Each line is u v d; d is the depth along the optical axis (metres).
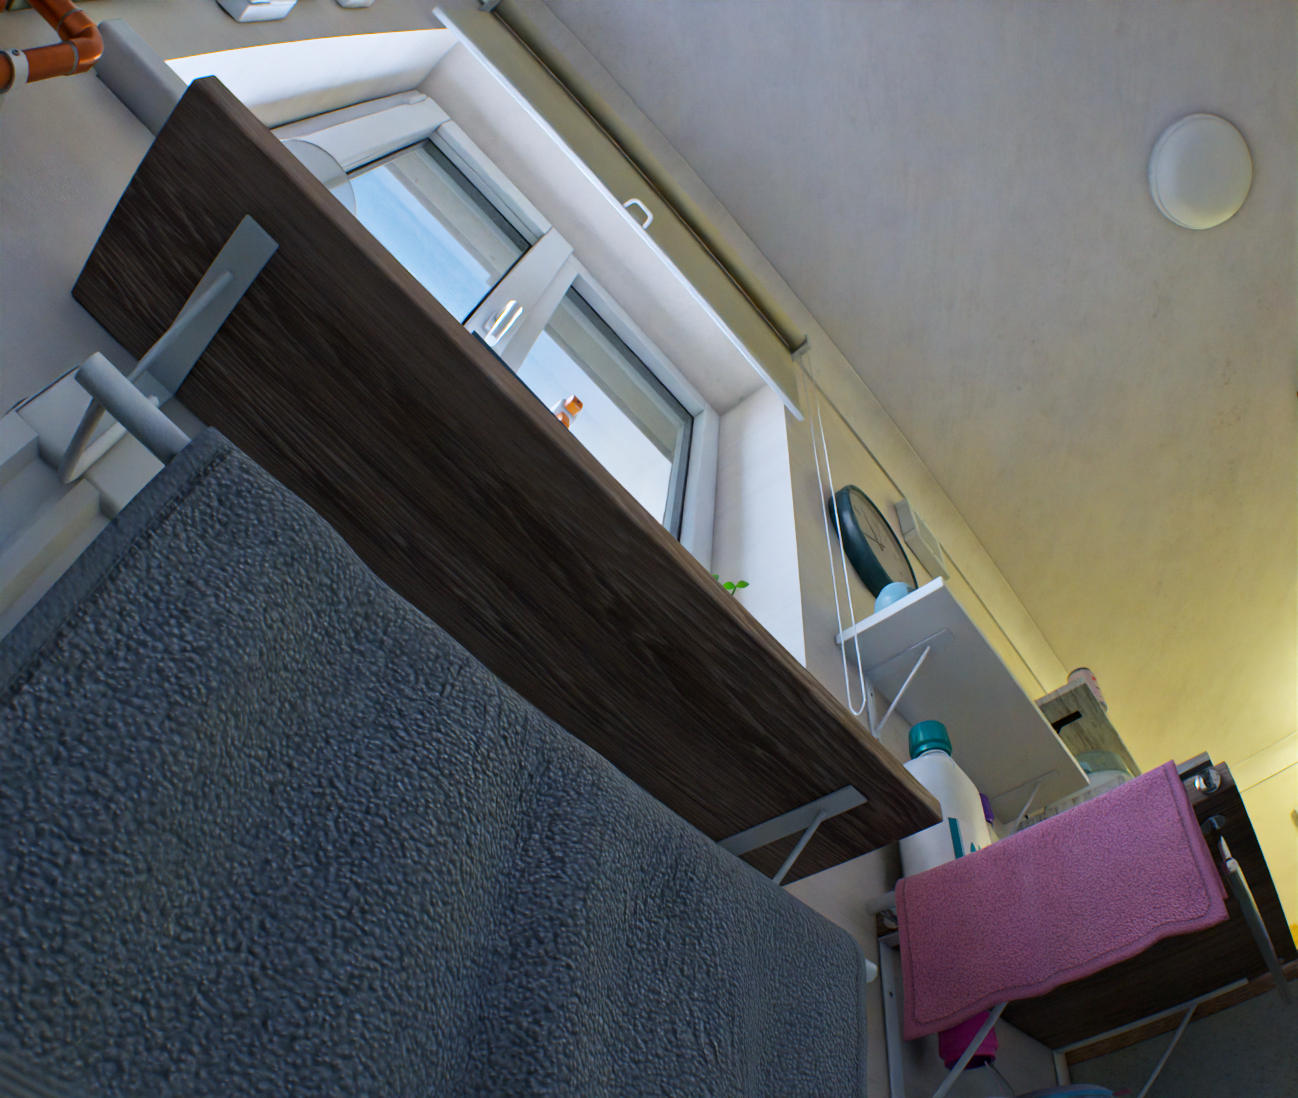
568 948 0.224
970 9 1.422
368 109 1.136
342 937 0.175
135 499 0.189
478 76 1.321
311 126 0.973
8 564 0.211
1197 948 0.771
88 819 0.136
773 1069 0.278
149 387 0.393
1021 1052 0.874
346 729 0.220
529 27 1.398
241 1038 0.143
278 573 0.216
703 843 0.318
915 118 1.573
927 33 1.463
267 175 0.336
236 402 0.410
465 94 1.341
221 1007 0.145
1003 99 1.527
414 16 1.063
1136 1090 0.879
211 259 0.361
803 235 1.749
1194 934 0.748
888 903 0.713
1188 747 2.694
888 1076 0.622
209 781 0.170
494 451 0.421
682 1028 0.245
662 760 0.560
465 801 0.231
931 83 1.525
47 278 0.362
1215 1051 0.840
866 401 1.970
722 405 1.697
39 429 0.240
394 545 0.462
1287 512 2.068
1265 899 0.707
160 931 0.143
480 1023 0.201
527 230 1.397
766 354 1.552
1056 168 1.601
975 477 2.086
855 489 1.463
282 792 0.193
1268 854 2.481
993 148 1.593
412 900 0.195
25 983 0.107
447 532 0.454
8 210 0.352
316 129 0.980
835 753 0.546
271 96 0.806
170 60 0.537
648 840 0.289
